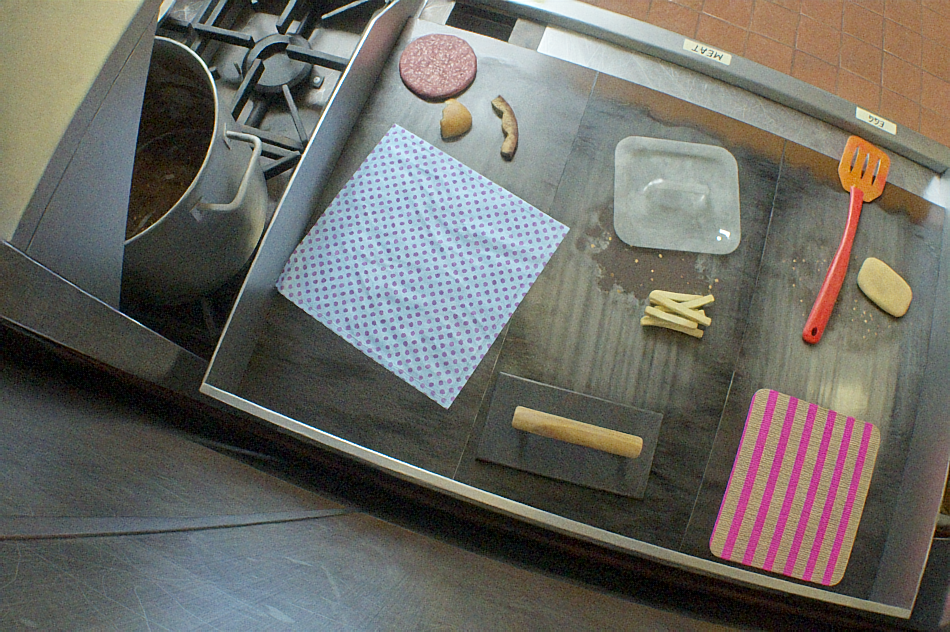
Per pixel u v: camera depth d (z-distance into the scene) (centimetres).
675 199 97.9
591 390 90.7
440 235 96.2
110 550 20.0
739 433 89.1
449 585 44.2
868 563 83.7
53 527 18.7
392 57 104.1
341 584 31.4
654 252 95.7
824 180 98.9
